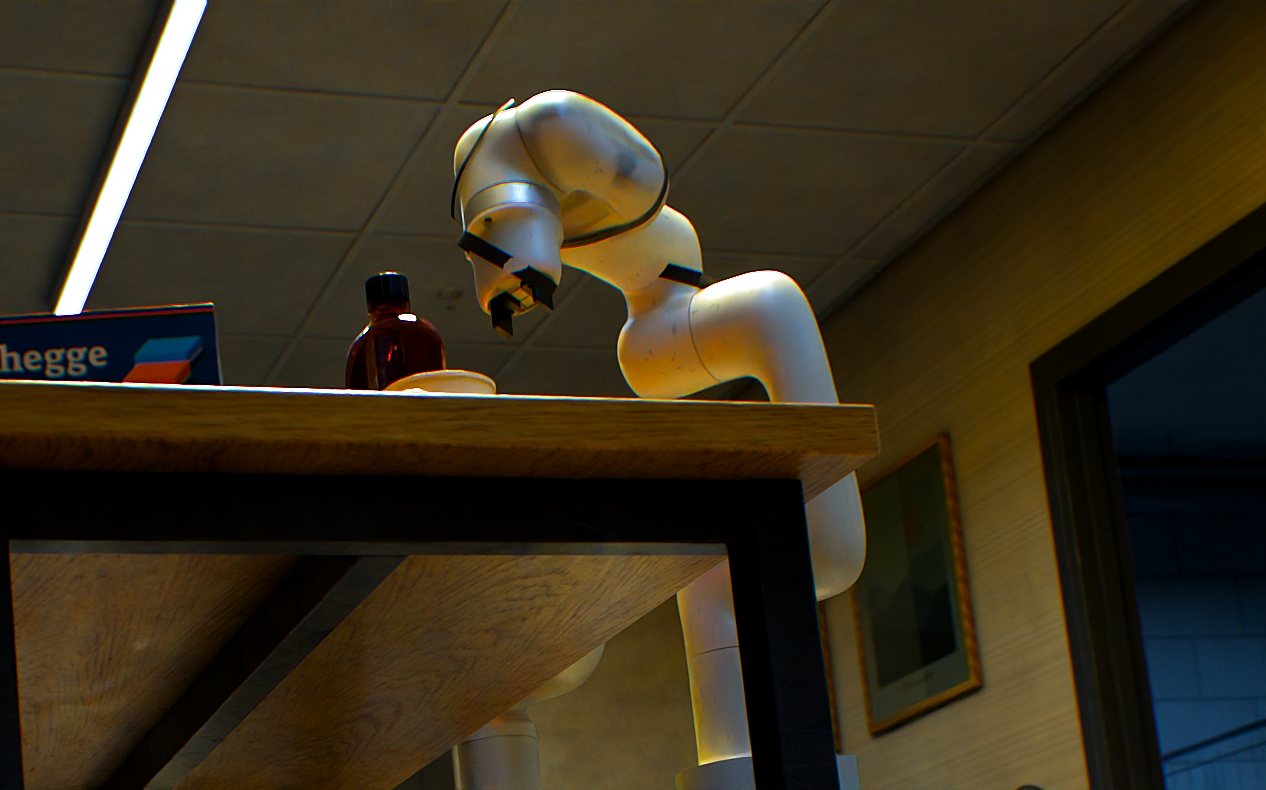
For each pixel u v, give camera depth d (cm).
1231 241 433.0
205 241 502.3
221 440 126.8
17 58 418.3
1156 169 455.4
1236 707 720.9
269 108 445.7
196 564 149.6
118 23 409.7
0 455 125.5
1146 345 465.9
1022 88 470.0
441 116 455.2
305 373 586.0
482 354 585.1
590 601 169.2
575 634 178.7
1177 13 445.2
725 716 193.0
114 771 213.4
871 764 568.6
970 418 521.2
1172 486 691.7
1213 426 675.0
